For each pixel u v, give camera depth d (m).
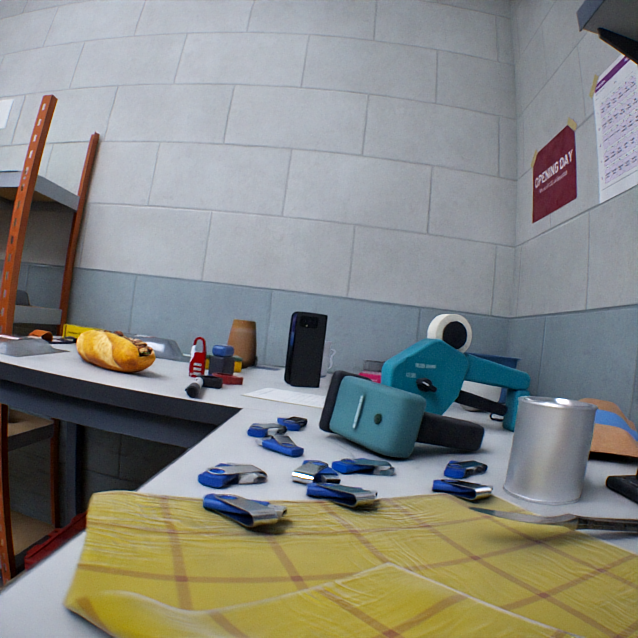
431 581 0.210
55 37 1.584
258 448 0.464
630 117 0.756
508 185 1.481
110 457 1.498
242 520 0.264
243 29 1.544
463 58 1.506
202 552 0.223
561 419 0.349
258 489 0.341
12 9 1.610
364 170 1.502
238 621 0.161
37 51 1.585
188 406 0.686
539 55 1.247
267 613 0.171
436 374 0.665
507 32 1.504
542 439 0.356
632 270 0.765
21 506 1.505
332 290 1.490
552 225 1.172
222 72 1.538
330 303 1.489
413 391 0.657
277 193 1.510
